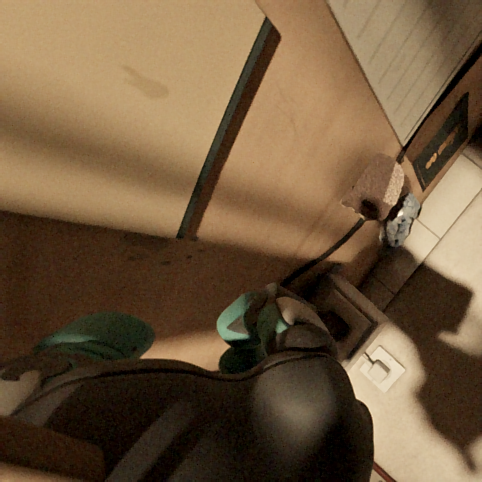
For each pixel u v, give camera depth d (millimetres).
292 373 65
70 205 109
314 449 62
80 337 82
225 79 121
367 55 141
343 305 337
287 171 192
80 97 91
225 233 188
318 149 200
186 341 231
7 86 78
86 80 89
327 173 226
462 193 418
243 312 106
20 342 130
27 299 121
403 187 350
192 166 137
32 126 87
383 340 506
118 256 141
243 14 109
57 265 122
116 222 127
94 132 100
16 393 60
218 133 136
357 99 193
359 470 69
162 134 117
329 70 161
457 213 425
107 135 103
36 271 117
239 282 235
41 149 92
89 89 91
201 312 222
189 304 206
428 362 489
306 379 66
